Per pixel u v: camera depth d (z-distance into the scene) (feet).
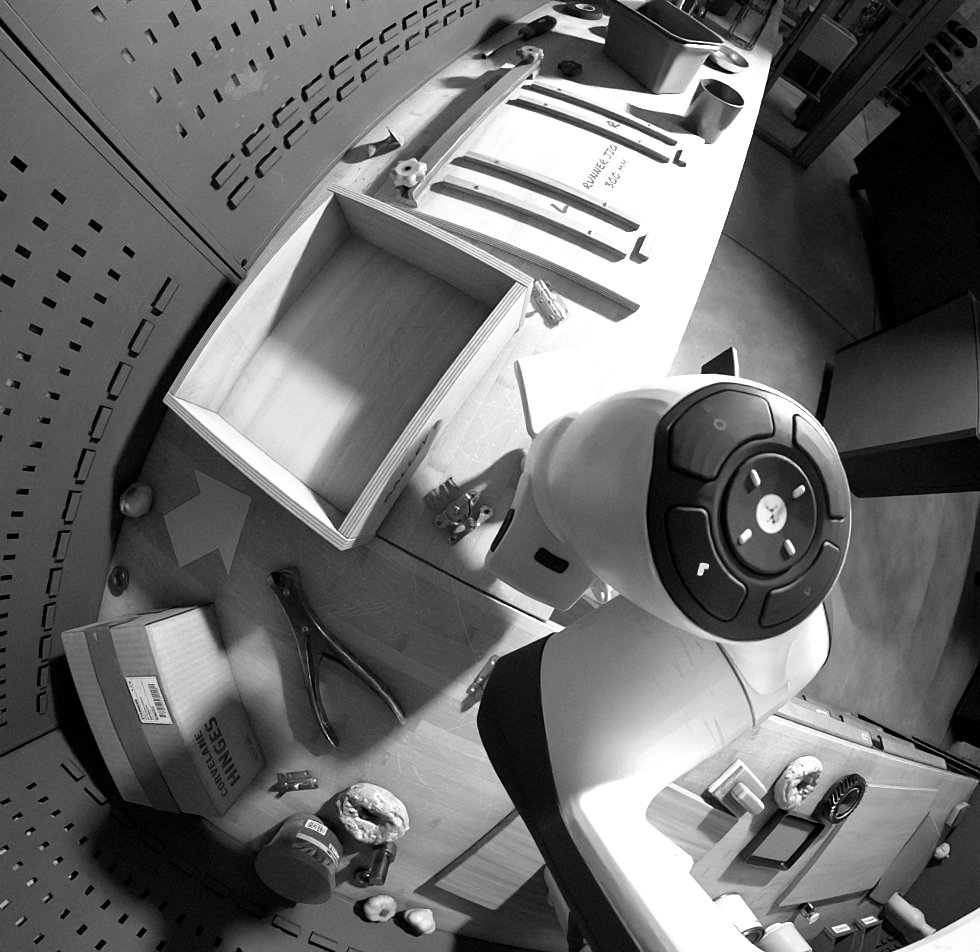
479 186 1.324
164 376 1.211
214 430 1.040
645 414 0.343
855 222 5.101
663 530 0.300
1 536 0.662
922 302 3.754
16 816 0.532
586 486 0.397
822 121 3.883
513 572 0.795
